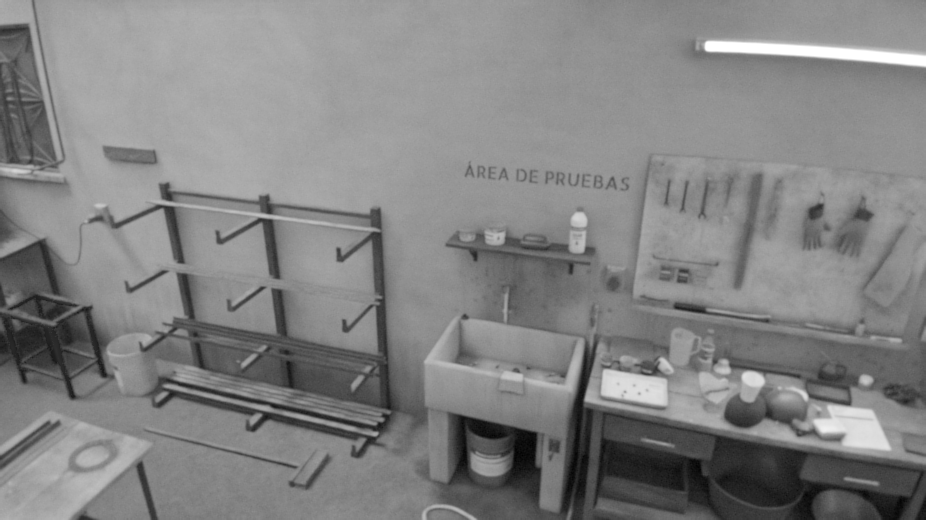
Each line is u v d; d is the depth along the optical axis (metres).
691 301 3.375
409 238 3.852
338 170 3.838
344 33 3.491
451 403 3.501
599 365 3.356
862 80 2.752
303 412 4.337
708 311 3.311
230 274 4.280
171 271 4.646
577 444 4.013
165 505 3.667
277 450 4.084
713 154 3.089
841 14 2.684
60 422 3.014
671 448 3.078
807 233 2.978
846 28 2.698
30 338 5.347
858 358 3.218
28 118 4.614
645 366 3.303
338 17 3.468
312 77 3.659
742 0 2.801
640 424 3.085
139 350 4.772
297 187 3.988
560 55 3.152
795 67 2.829
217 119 3.995
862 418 2.922
